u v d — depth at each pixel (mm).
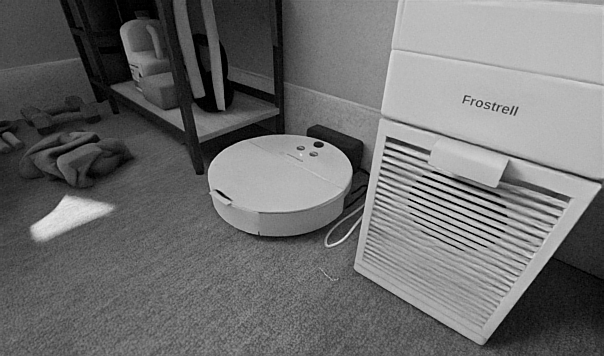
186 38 611
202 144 938
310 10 736
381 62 668
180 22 590
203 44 782
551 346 426
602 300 492
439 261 400
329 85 796
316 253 573
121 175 780
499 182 305
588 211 504
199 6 1037
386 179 397
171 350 412
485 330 399
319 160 698
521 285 337
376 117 723
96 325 437
